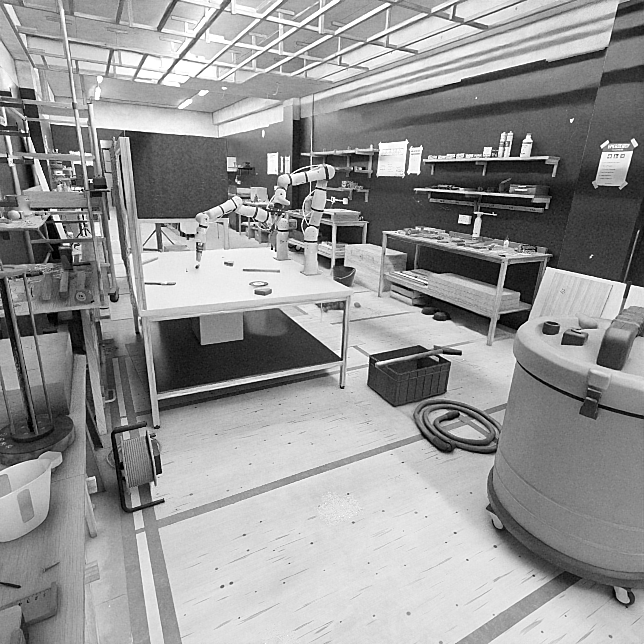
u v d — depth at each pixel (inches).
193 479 76.63
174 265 121.52
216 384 94.22
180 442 86.95
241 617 53.12
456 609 55.17
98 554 61.05
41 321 117.84
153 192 169.28
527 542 60.36
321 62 190.48
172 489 74.03
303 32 199.09
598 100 121.61
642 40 110.48
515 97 150.79
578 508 54.49
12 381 41.01
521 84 148.14
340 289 102.55
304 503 72.04
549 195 144.15
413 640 51.25
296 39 209.69
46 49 225.43
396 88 206.20
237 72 273.78
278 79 226.38
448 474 80.60
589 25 126.49
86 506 59.23
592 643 51.71
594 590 58.53
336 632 51.81
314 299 98.86
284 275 114.65
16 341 33.53
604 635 52.69
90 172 436.86
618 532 53.08
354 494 74.54
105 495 72.12
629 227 118.62
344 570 60.03
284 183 103.92
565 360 52.15
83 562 26.84
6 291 32.18
